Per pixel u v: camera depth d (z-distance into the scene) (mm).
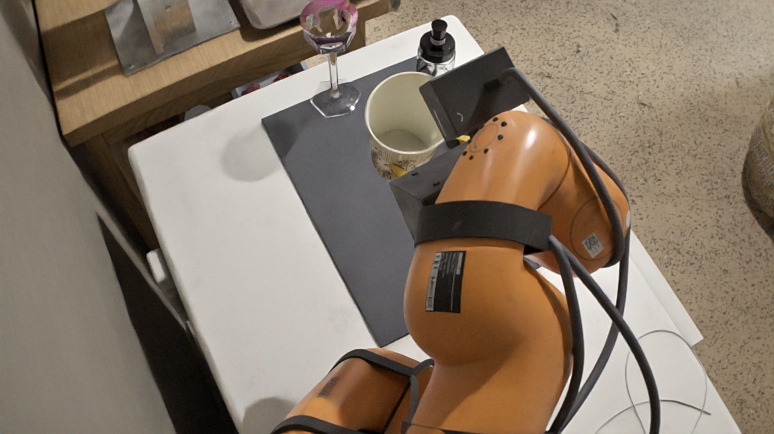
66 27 1184
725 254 2021
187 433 1108
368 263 1023
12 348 490
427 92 519
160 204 1059
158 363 1157
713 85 2309
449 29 1229
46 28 1184
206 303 992
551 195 444
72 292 775
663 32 2406
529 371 407
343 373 598
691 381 960
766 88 2320
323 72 1178
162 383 1105
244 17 1192
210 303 992
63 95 1113
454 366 417
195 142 1110
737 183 2134
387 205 1065
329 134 1118
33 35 1139
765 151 1872
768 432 1778
